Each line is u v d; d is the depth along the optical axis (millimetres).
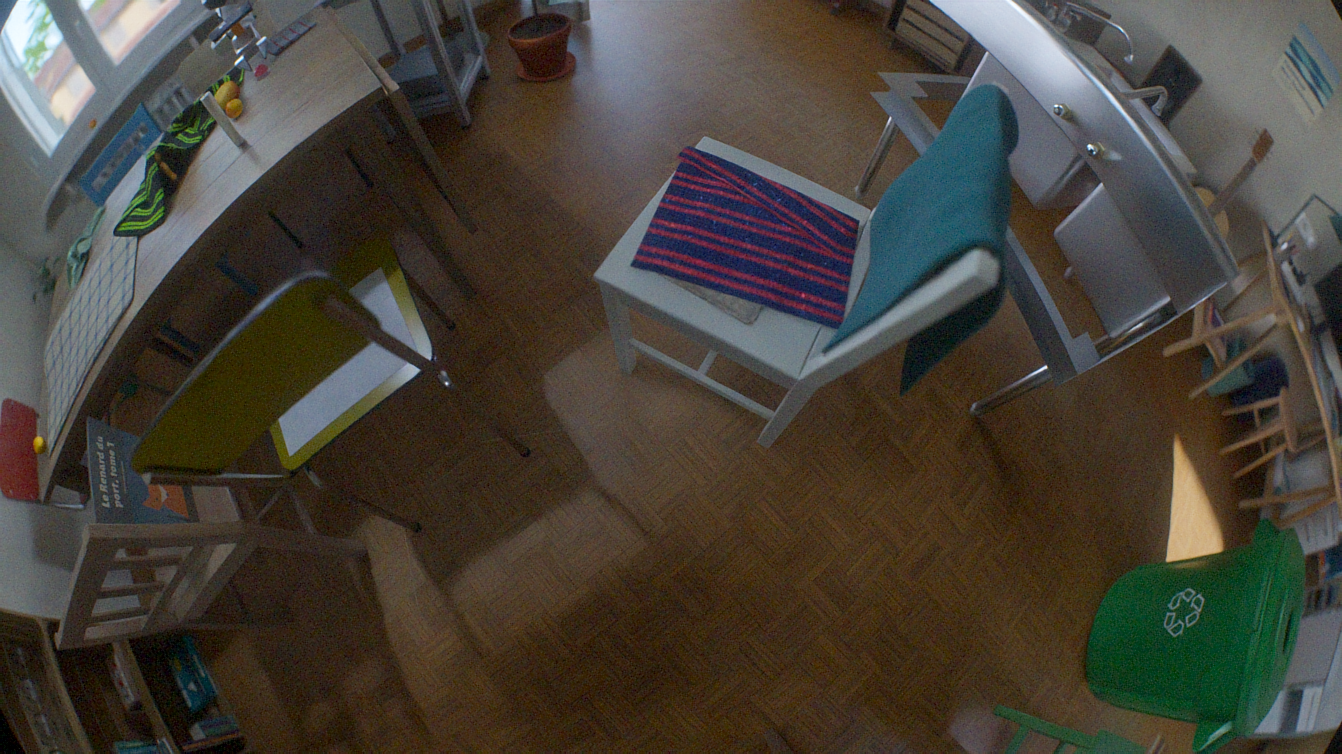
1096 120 511
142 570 860
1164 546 1005
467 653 941
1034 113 727
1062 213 1511
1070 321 1315
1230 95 630
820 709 912
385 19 1244
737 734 891
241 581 932
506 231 1360
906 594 1014
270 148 539
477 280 1297
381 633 938
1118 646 768
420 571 1007
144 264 464
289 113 573
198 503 603
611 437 1147
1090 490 1097
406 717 857
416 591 988
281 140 544
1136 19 855
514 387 1186
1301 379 744
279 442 664
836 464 1133
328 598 955
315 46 669
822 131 1559
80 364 379
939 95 1077
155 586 400
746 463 1132
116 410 1076
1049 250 1425
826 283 793
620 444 1142
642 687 934
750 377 1210
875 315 532
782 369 737
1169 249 454
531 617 985
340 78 600
